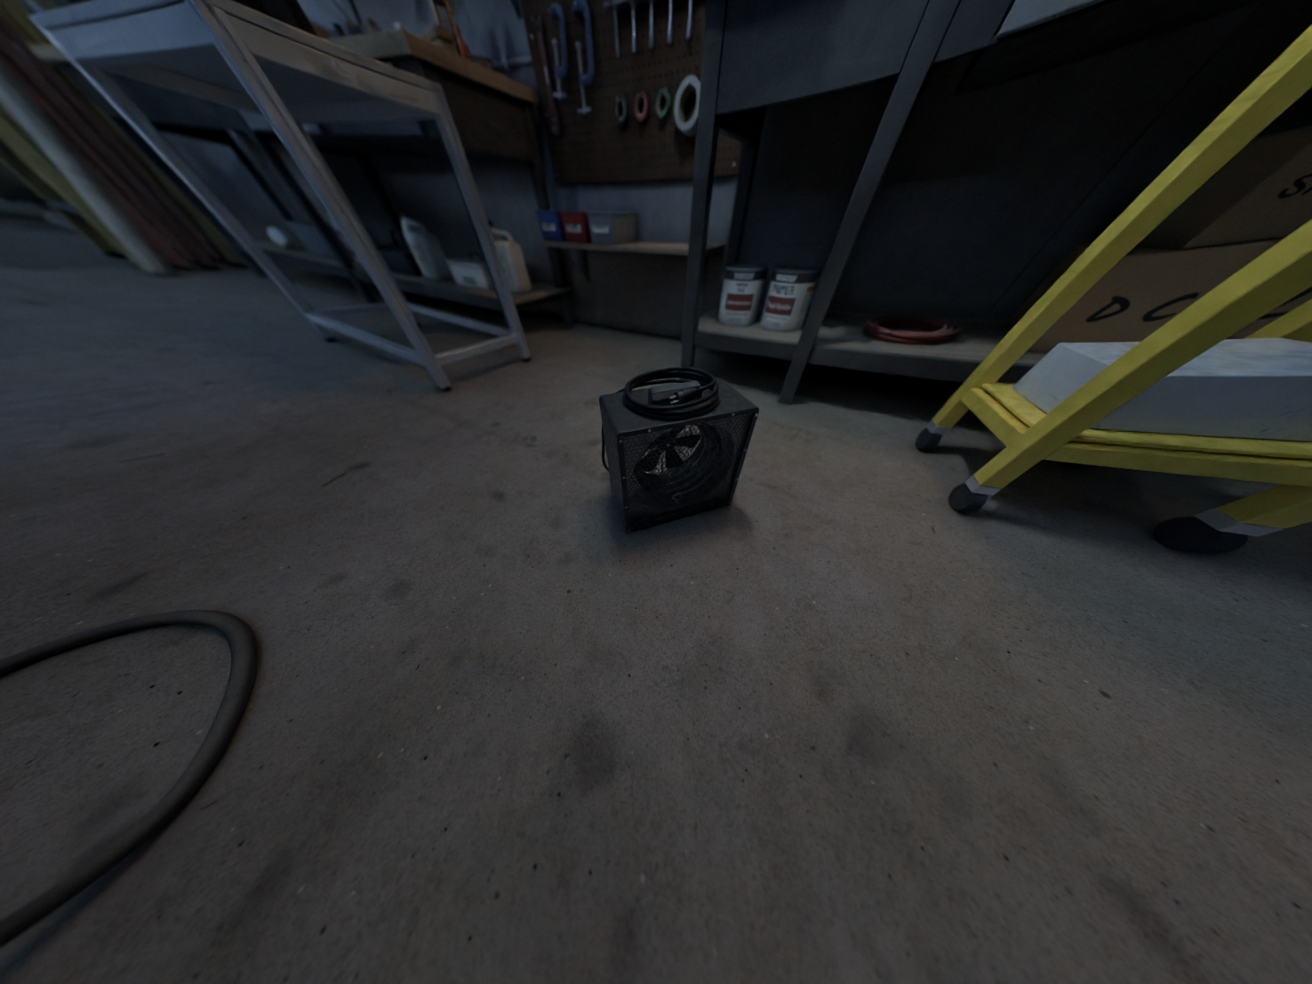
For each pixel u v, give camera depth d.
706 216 0.963
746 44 0.750
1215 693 0.503
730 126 0.927
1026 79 0.932
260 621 0.575
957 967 0.332
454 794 0.403
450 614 0.569
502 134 1.376
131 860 0.397
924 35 0.653
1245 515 0.615
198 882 0.379
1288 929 0.373
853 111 1.062
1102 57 0.890
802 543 0.681
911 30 0.658
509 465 0.904
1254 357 0.581
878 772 0.414
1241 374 0.540
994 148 0.997
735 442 0.611
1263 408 0.558
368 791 0.410
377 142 1.488
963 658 0.514
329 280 2.934
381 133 1.338
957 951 0.337
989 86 0.888
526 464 0.907
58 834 0.418
